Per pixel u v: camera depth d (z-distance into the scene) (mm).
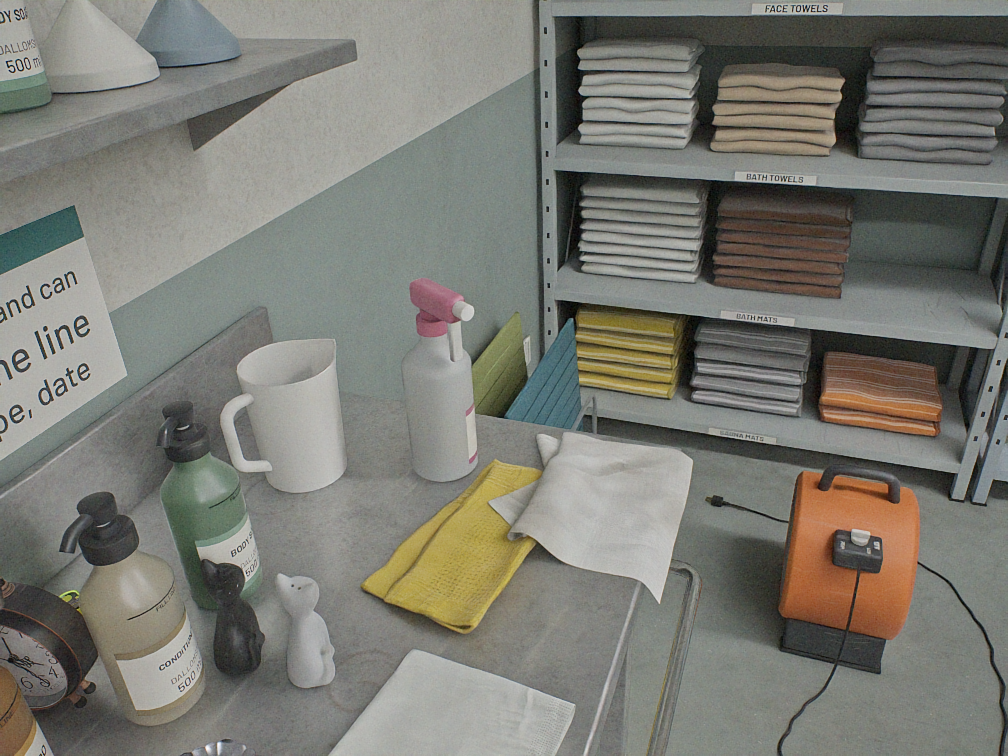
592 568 837
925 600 1948
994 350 2028
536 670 731
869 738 1639
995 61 1855
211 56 774
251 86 735
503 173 1996
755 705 1716
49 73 665
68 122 574
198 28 770
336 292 1346
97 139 586
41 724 703
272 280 1177
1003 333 1999
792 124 2068
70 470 861
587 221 2401
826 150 2082
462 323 1883
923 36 2140
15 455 817
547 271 2351
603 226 2366
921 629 1873
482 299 1983
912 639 1849
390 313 1538
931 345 2521
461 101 1704
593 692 708
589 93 2204
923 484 2325
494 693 702
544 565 846
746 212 2212
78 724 702
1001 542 2108
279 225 1174
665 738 728
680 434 2590
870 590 1650
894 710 1692
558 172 2427
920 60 1909
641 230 2328
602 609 790
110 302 903
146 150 921
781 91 2050
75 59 665
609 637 760
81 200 848
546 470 933
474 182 1832
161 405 975
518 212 2141
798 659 1814
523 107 2063
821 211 2165
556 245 2331
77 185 841
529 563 850
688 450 2514
